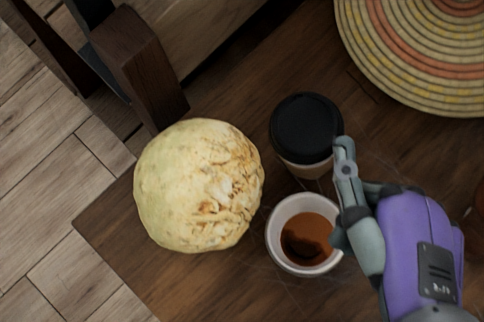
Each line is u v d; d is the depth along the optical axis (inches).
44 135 75.54
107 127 70.20
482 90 35.90
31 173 74.86
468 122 39.19
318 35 40.75
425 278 27.10
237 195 35.66
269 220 36.70
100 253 39.37
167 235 35.82
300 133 35.43
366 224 28.02
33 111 76.12
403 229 27.62
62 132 75.45
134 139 69.11
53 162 74.91
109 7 36.77
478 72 35.88
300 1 70.46
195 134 35.69
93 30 36.22
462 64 35.95
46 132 75.58
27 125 75.88
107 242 39.45
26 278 72.85
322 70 40.35
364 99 39.87
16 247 73.52
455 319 25.93
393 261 27.33
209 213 35.20
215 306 38.37
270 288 38.33
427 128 39.30
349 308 37.83
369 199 28.95
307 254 37.37
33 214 74.03
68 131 75.42
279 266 38.51
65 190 74.25
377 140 39.38
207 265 38.81
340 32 37.62
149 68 37.53
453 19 36.09
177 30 37.84
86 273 72.50
